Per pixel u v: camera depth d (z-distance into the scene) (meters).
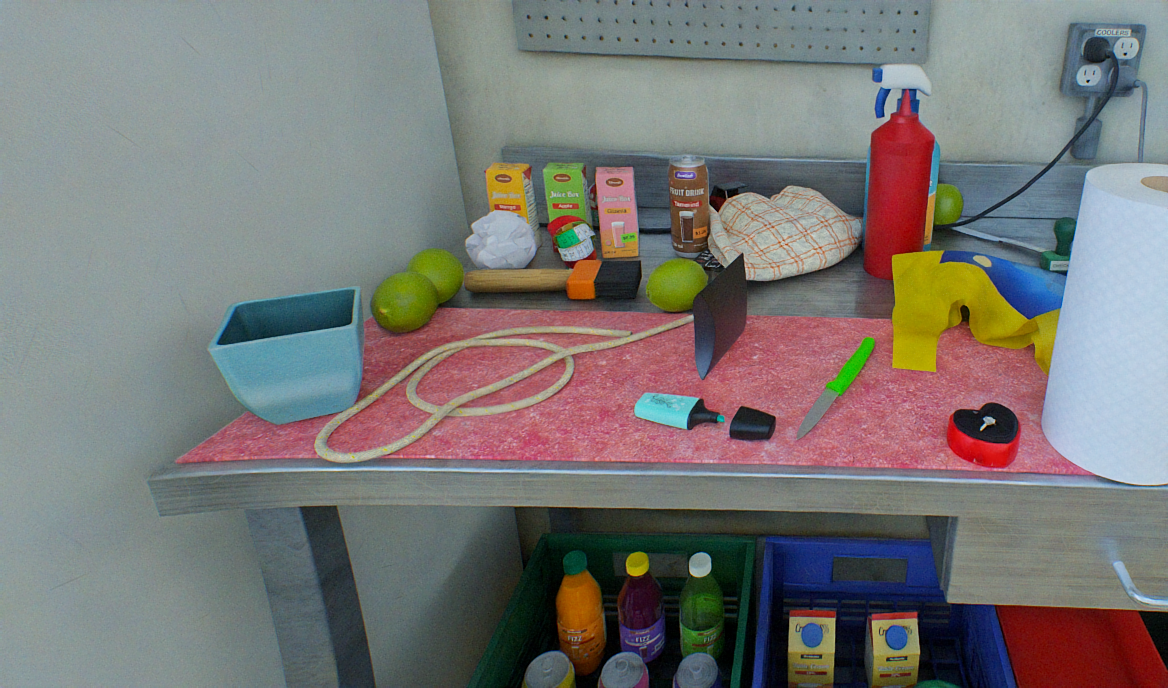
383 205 0.922
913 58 1.076
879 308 0.861
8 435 0.573
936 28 1.084
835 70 1.108
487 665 0.929
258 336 0.647
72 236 0.588
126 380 0.623
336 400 0.627
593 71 1.112
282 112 0.754
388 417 0.637
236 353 0.574
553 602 1.160
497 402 0.661
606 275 0.868
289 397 0.606
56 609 0.618
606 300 0.861
